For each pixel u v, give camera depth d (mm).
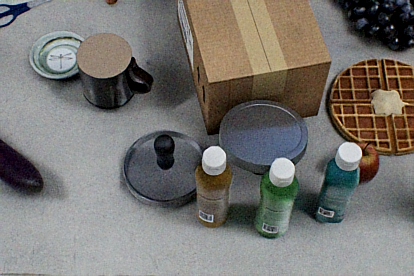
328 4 1235
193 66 1102
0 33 1201
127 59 1044
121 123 1108
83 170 1065
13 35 1198
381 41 1182
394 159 1075
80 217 1025
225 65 992
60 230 1014
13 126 1105
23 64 1167
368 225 1019
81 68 1035
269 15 1039
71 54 1167
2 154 1030
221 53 1003
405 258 993
